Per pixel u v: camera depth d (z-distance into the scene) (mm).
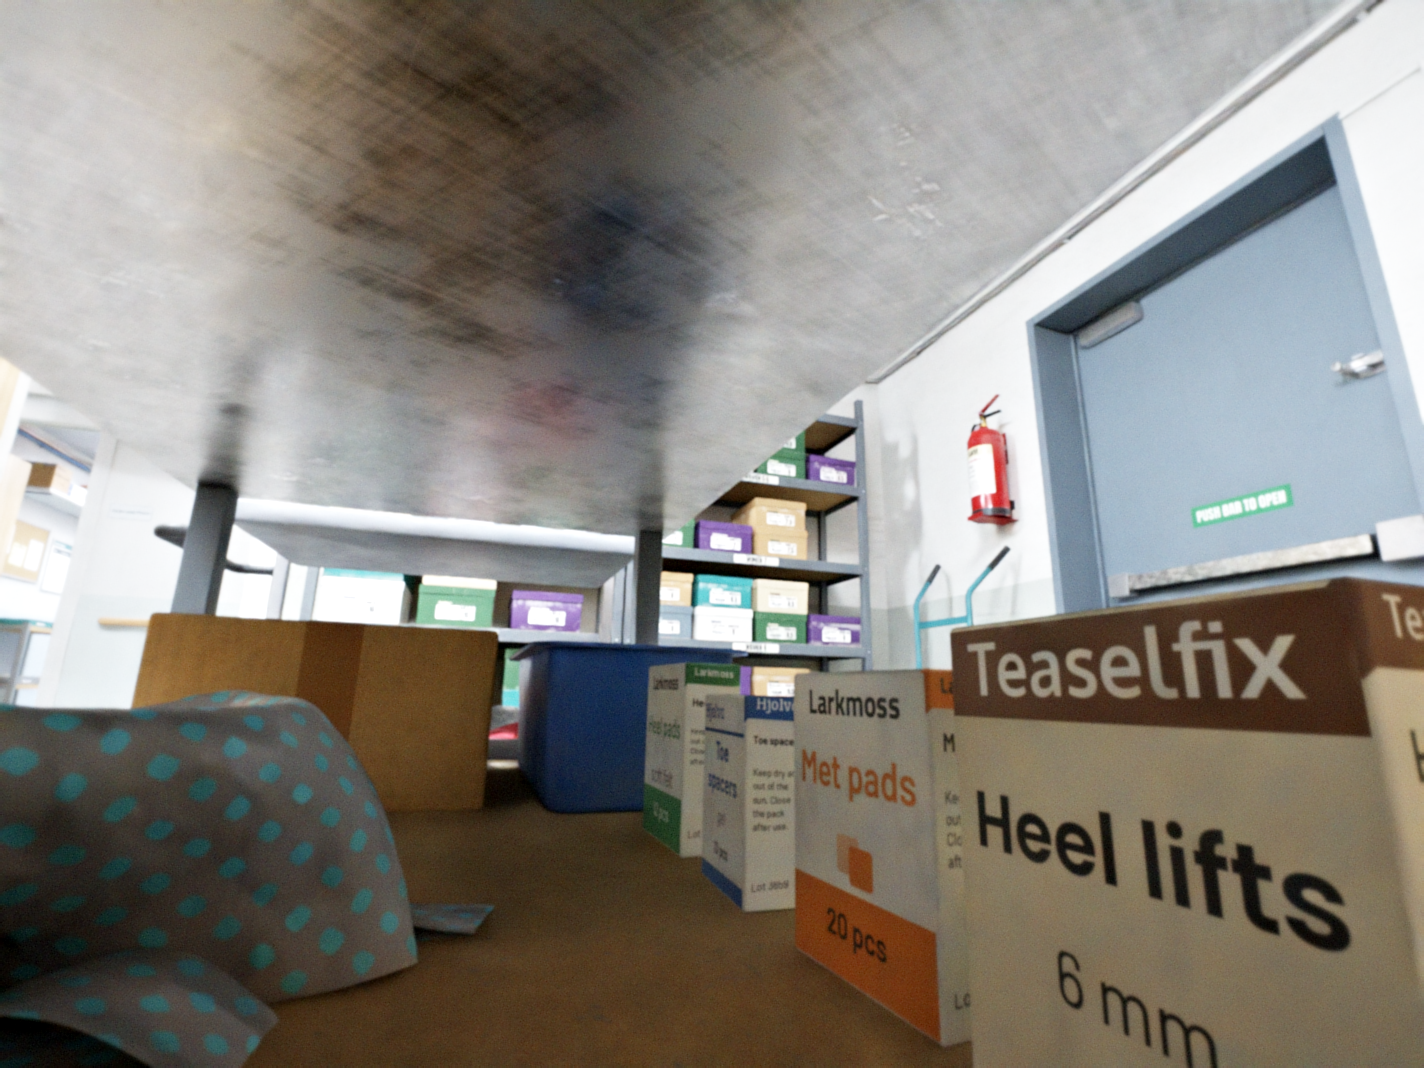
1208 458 2133
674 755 435
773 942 269
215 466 779
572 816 530
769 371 520
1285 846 102
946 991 192
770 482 2868
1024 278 2714
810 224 355
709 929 283
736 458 714
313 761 224
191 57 264
